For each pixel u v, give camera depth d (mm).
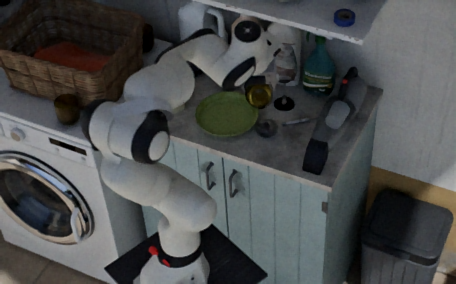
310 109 2701
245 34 2082
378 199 3002
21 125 2765
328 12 2435
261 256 2910
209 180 2743
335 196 2619
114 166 1874
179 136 2641
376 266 2988
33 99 2811
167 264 2249
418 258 2836
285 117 2680
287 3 2474
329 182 2478
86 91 2671
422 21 2501
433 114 2731
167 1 2936
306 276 2868
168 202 2085
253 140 2614
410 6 2484
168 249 2233
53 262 3385
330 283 2984
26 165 2862
